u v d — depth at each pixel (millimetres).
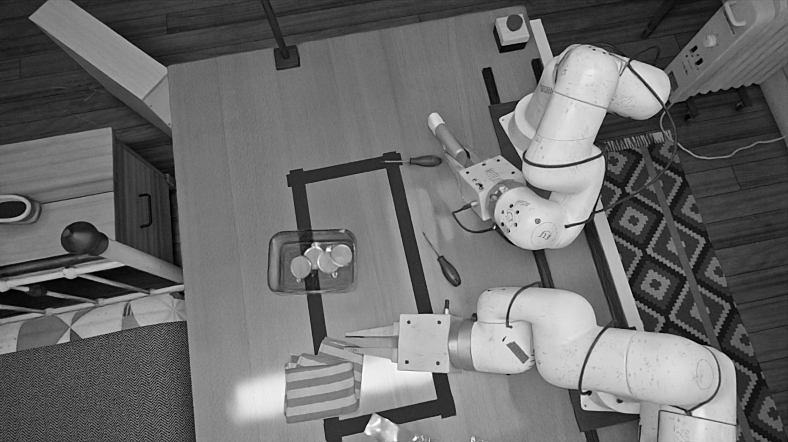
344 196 1172
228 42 2212
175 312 1260
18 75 2159
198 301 1101
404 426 1030
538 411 1039
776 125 2108
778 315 1882
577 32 2235
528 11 2266
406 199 1171
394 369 1062
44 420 1178
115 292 1803
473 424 1031
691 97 2061
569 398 1047
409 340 774
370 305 1100
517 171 833
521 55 1284
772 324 1872
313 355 1058
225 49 2202
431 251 1136
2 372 1201
